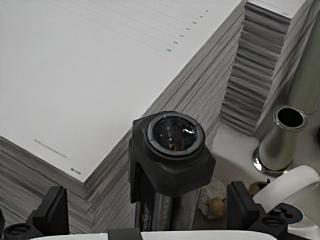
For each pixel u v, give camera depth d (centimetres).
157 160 27.0
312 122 77.5
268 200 49.7
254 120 72.3
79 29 43.7
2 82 38.3
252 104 70.7
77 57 41.1
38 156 33.5
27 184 38.6
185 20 45.9
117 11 46.1
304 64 72.3
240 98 71.3
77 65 40.4
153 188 29.6
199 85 47.8
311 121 77.6
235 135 74.2
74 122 36.0
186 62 41.7
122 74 40.0
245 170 69.7
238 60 66.6
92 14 45.5
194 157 26.9
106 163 34.8
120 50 42.1
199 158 27.3
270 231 17.6
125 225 46.3
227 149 72.2
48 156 33.6
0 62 39.9
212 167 27.6
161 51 42.5
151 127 27.7
